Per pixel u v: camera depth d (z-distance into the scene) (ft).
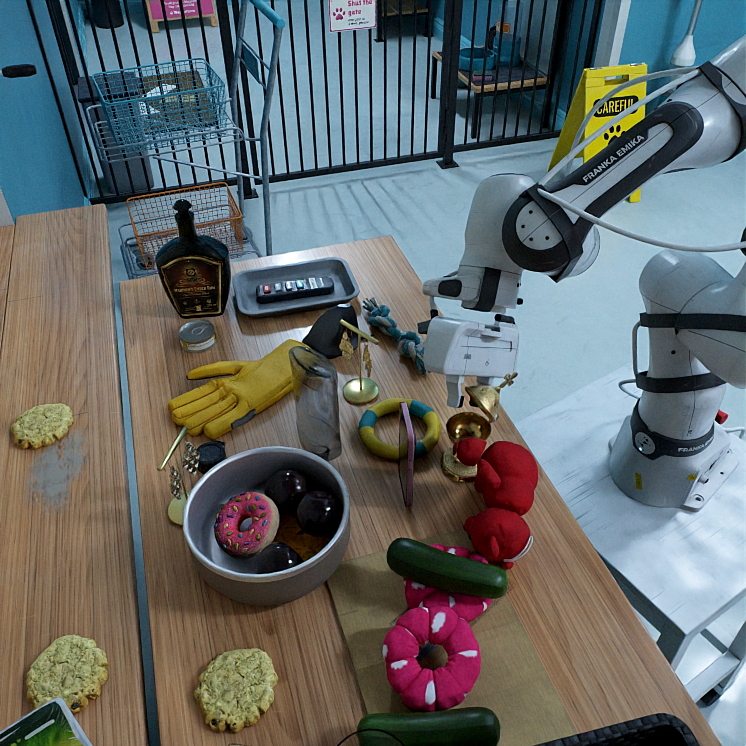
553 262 2.862
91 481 3.540
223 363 3.989
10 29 7.132
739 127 2.784
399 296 4.658
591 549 3.198
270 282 4.771
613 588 3.051
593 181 2.795
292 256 5.031
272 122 13.249
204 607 3.005
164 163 12.017
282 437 3.731
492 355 3.388
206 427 3.701
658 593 3.474
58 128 9.152
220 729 2.609
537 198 2.824
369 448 3.613
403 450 3.273
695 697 4.596
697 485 3.901
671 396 3.472
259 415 3.854
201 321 4.352
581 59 11.656
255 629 2.929
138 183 11.211
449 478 3.512
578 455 4.143
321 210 10.765
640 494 3.869
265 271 4.768
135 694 2.748
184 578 3.110
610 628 2.915
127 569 3.162
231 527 3.140
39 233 5.330
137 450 3.674
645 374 3.796
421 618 2.719
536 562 3.151
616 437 4.203
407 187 11.283
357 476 3.528
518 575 3.103
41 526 3.341
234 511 3.174
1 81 6.119
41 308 4.625
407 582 2.956
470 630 2.708
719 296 3.118
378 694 2.709
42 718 1.995
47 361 4.229
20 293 4.753
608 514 3.828
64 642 2.866
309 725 2.642
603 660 2.815
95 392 4.023
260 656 2.799
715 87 2.773
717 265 3.313
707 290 3.177
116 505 3.428
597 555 3.175
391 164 11.531
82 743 2.127
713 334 3.081
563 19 11.910
